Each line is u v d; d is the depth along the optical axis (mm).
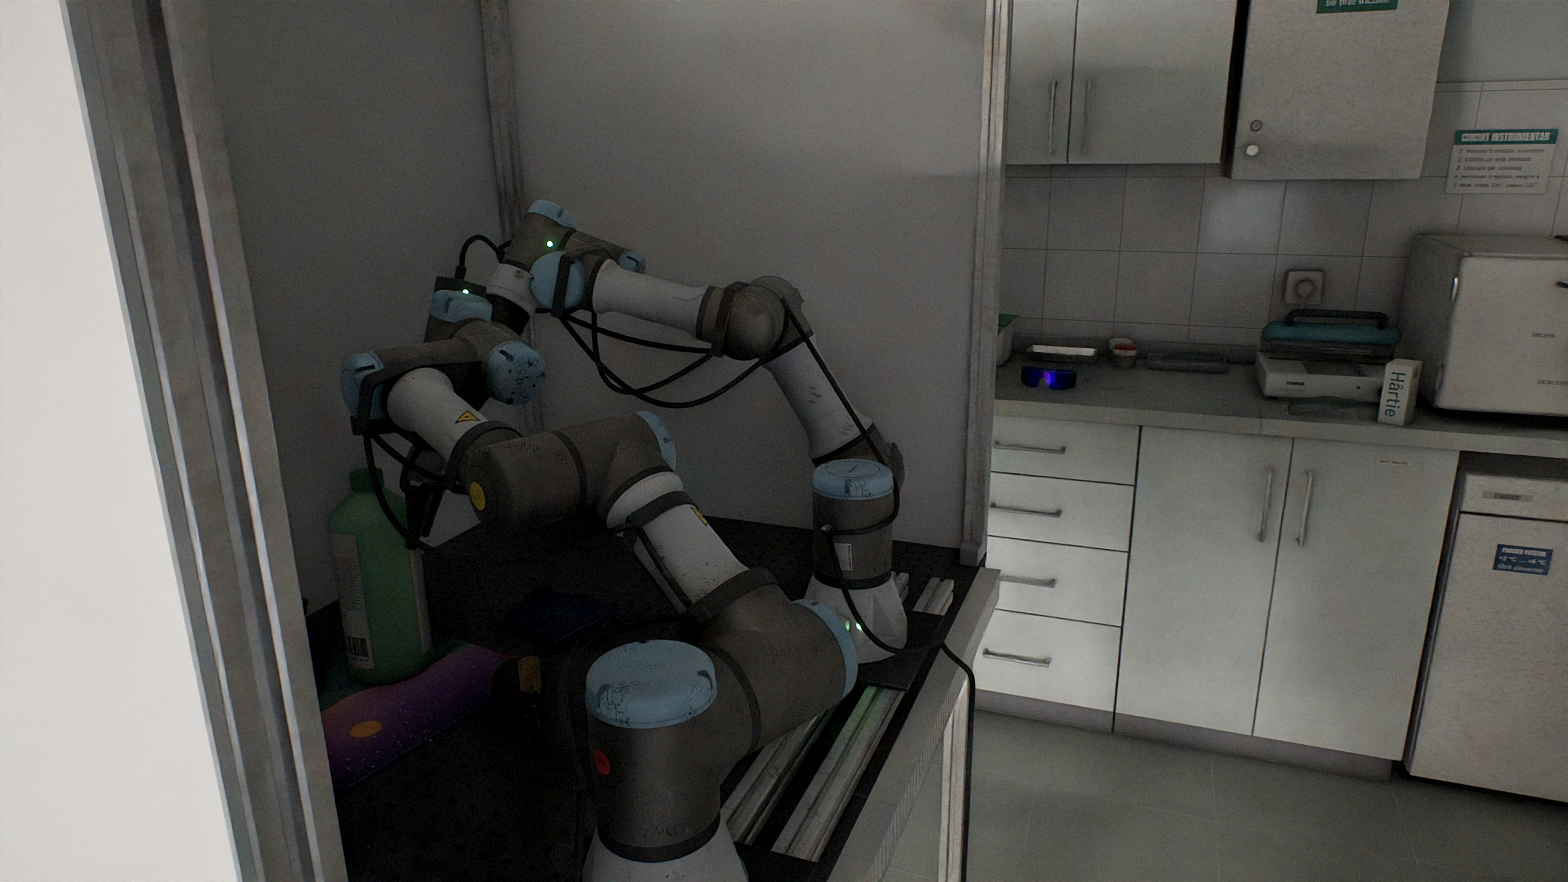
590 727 677
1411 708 2365
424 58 1415
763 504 1606
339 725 1054
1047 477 2418
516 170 1592
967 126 1334
